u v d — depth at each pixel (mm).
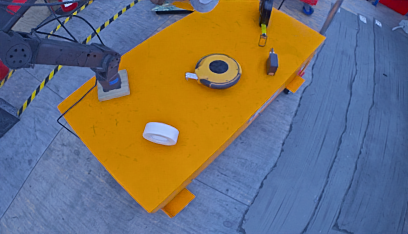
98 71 565
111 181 1019
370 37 1584
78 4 1679
